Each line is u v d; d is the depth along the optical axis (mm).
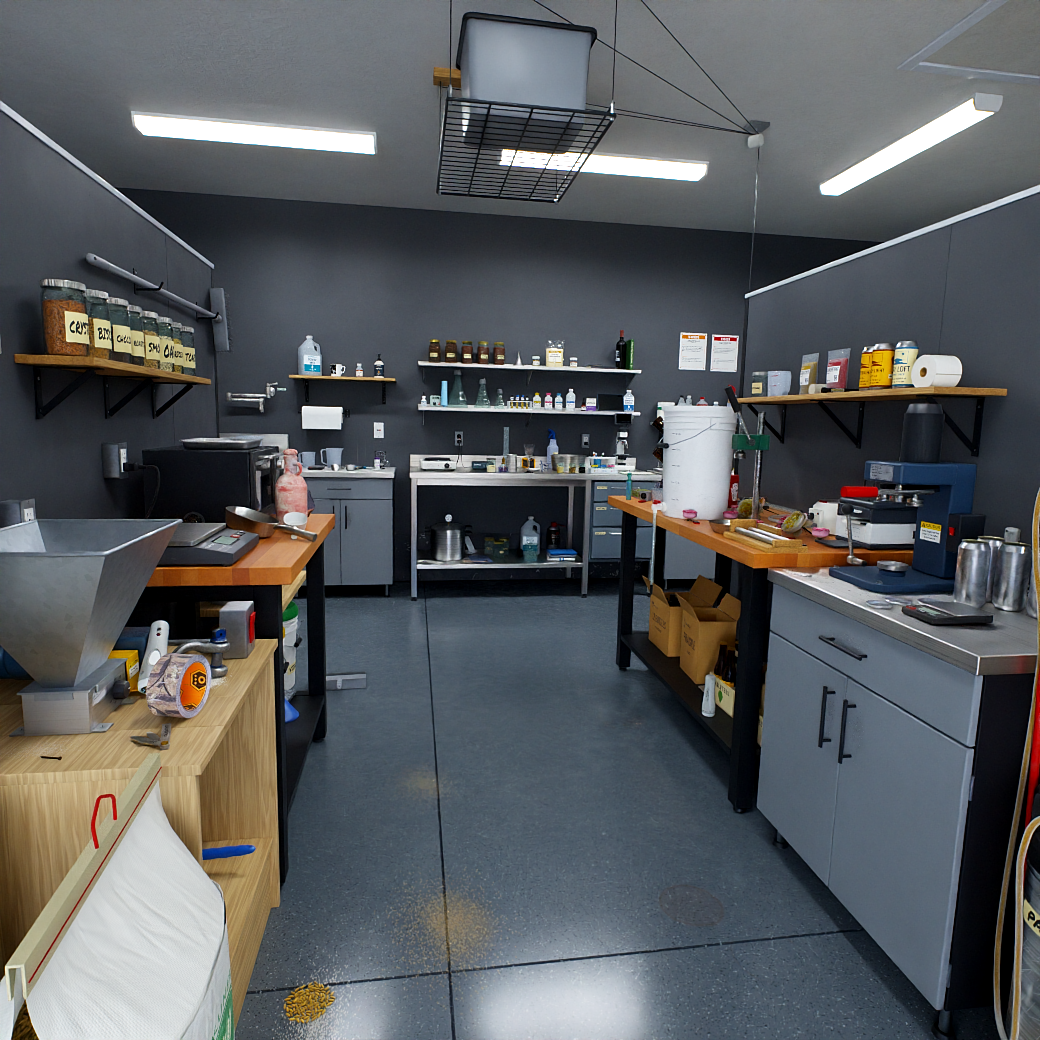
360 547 4798
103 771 1072
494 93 2307
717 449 2696
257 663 1544
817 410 2912
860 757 1636
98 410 1993
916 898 1453
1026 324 1919
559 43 2313
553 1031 1447
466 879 1918
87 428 1926
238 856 1682
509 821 2201
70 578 1077
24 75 3161
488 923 1753
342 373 5108
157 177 4491
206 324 3032
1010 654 1294
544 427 5402
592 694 3245
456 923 1750
